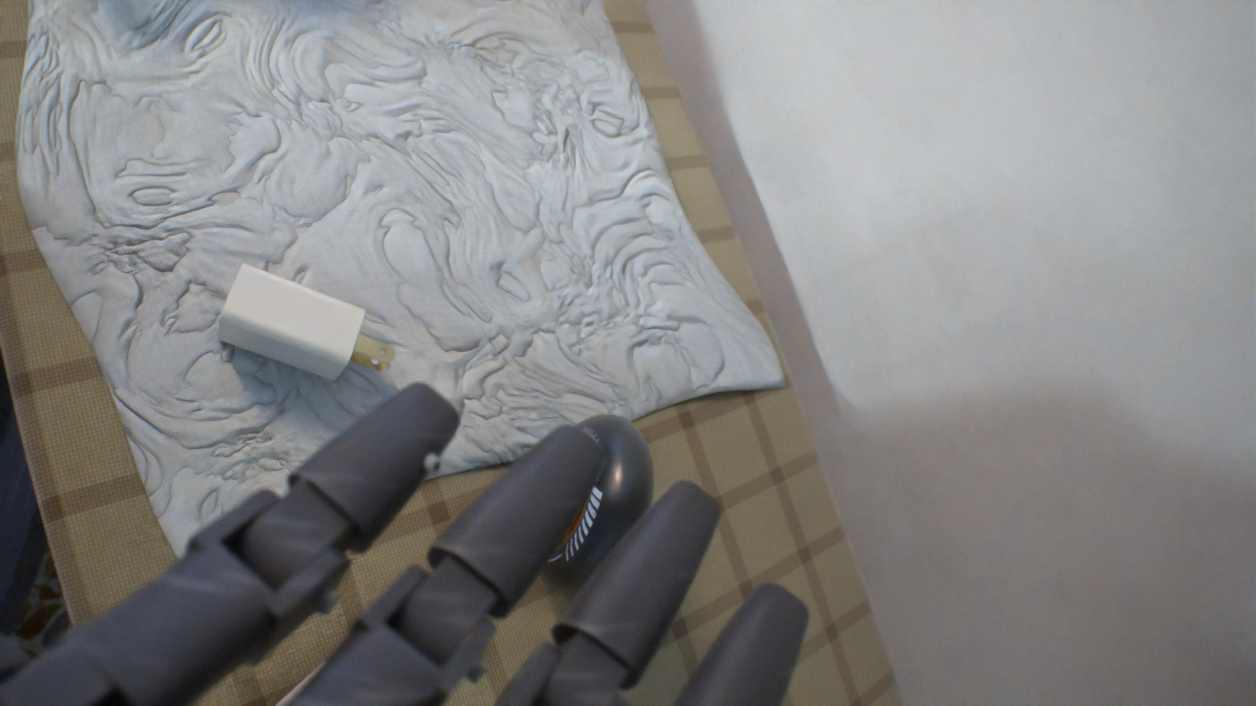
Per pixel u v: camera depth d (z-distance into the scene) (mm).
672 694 331
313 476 92
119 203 267
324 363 271
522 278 349
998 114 342
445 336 322
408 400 104
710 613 352
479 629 92
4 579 625
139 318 261
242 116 301
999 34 331
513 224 355
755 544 377
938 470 416
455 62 362
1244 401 280
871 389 443
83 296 253
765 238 485
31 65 261
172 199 278
